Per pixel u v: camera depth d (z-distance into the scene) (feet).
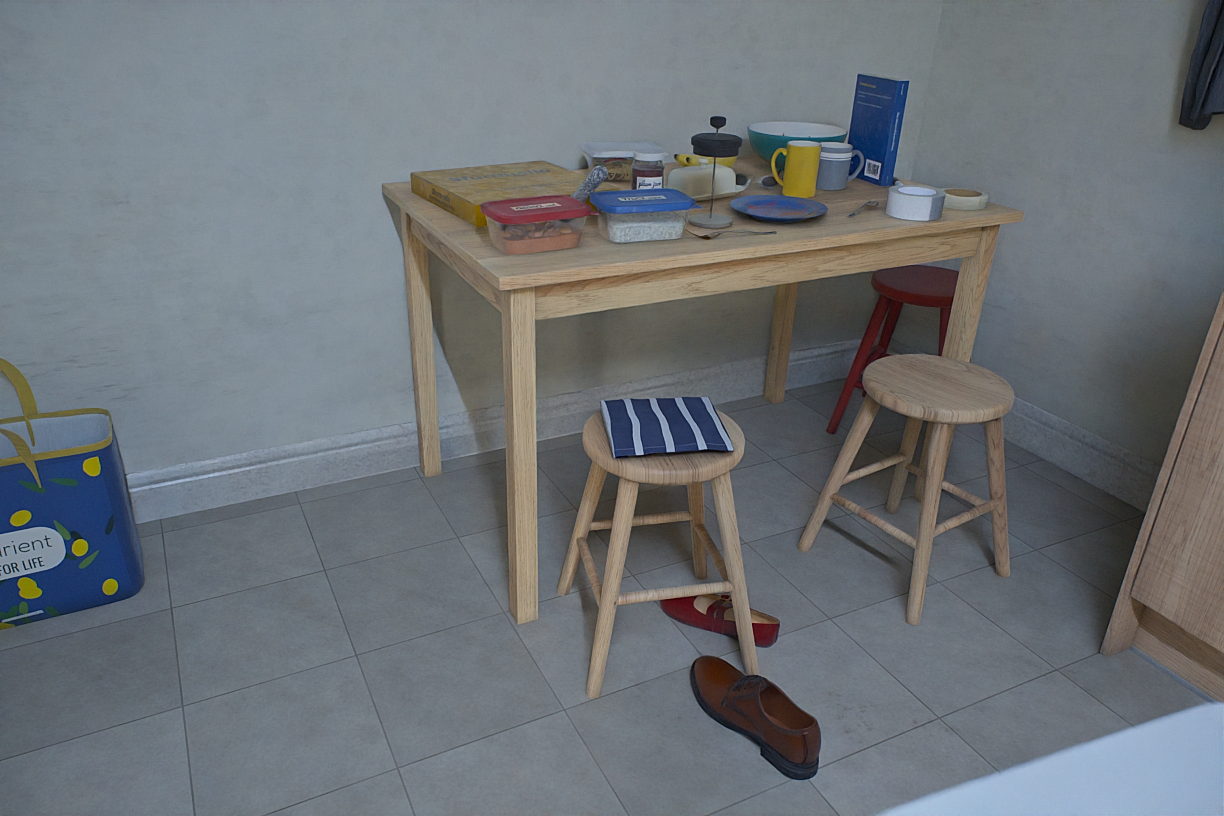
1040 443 8.295
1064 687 5.652
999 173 8.235
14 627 5.914
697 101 7.738
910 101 8.771
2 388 6.257
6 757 4.982
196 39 5.937
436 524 7.075
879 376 6.186
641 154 6.224
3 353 6.174
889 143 6.959
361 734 5.154
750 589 6.435
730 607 5.945
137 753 5.012
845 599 6.364
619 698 5.447
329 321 7.071
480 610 6.150
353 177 6.715
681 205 5.450
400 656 5.730
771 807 4.779
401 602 6.208
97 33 5.698
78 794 4.771
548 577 6.498
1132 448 7.568
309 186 6.603
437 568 6.563
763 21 7.716
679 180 6.505
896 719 5.363
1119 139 7.211
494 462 7.975
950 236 6.403
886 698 5.514
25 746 5.049
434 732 5.177
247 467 7.213
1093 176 7.451
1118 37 7.088
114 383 6.557
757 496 7.573
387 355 7.400
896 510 7.371
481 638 5.897
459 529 7.020
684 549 6.854
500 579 6.464
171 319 6.552
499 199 5.834
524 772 4.938
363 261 7.000
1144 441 7.465
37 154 5.810
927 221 6.153
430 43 6.582
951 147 8.658
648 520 6.082
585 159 7.487
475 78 6.824
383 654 5.743
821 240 5.727
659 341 8.582
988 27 8.085
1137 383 7.428
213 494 7.169
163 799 4.747
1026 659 5.868
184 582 6.358
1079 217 7.620
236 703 5.349
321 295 6.961
